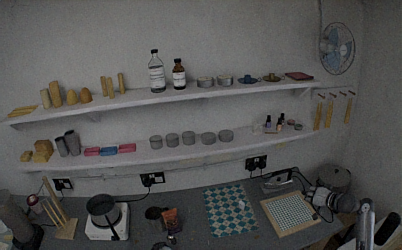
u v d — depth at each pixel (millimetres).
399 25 859
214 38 1072
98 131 1134
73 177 1212
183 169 1310
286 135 1170
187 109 1190
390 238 763
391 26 930
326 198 685
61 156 1032
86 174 1222
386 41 1010
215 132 1254
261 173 1401
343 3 1106
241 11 1040
